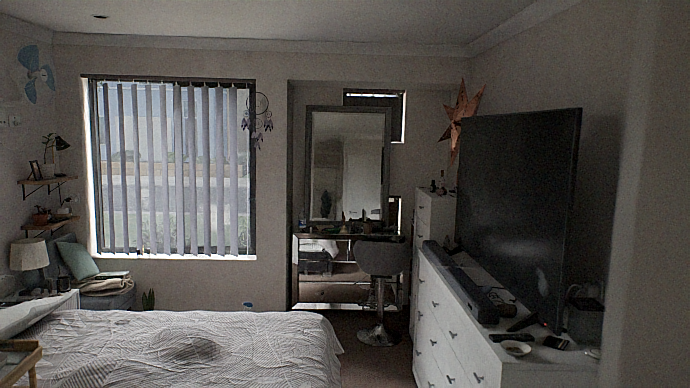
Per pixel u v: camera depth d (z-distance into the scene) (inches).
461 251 117.56
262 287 159.60
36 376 83.77
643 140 18.15
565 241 66.14
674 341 12.45
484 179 100.83
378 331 155.94
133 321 108.20
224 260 157.94
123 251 162.62
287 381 83.60
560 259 67.22
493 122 96.03
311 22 120.88
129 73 148.69
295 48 148.47
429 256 114.55
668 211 12.74
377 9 106.20
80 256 146.19
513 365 64.72
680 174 12.34
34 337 98.96
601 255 77.35
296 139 177.11
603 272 76.71
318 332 106.64
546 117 72.51
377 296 155.77
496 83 128.13
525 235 79.27
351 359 142.10
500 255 90.57
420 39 139.82
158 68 148.70
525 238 79.24
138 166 154.01
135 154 155.06
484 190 100.68
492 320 76.66
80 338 99.12
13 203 130.85
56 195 150.94
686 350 12.04
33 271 129.61
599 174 78.38
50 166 137.17
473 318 79.72
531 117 77.91
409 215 182.33
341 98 175.41
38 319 104.07
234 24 125.75
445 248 121.86
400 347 150.73
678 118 12.46
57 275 141.59
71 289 134.78
